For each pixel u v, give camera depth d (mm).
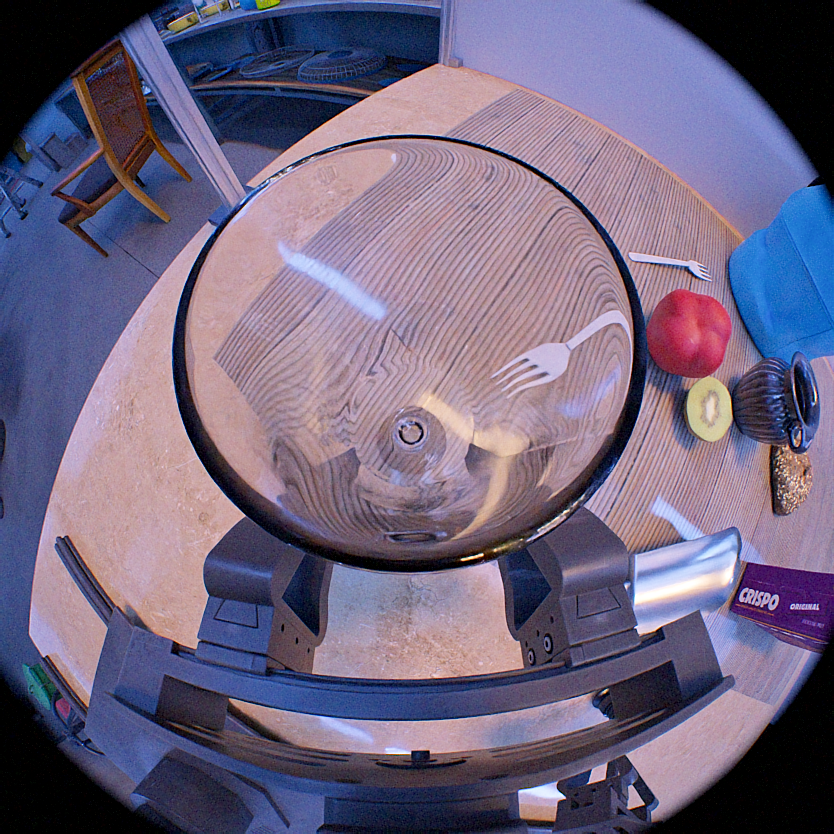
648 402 244
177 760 159
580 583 62
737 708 169
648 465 235
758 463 229
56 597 220
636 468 235
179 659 51
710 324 173
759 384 189
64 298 1128
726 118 153
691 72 133
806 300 144
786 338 194
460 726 205
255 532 78
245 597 64
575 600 62
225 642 56
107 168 741
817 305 131
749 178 198
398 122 308
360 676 216
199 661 54
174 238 1129
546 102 318
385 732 205
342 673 217
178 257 282
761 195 200
